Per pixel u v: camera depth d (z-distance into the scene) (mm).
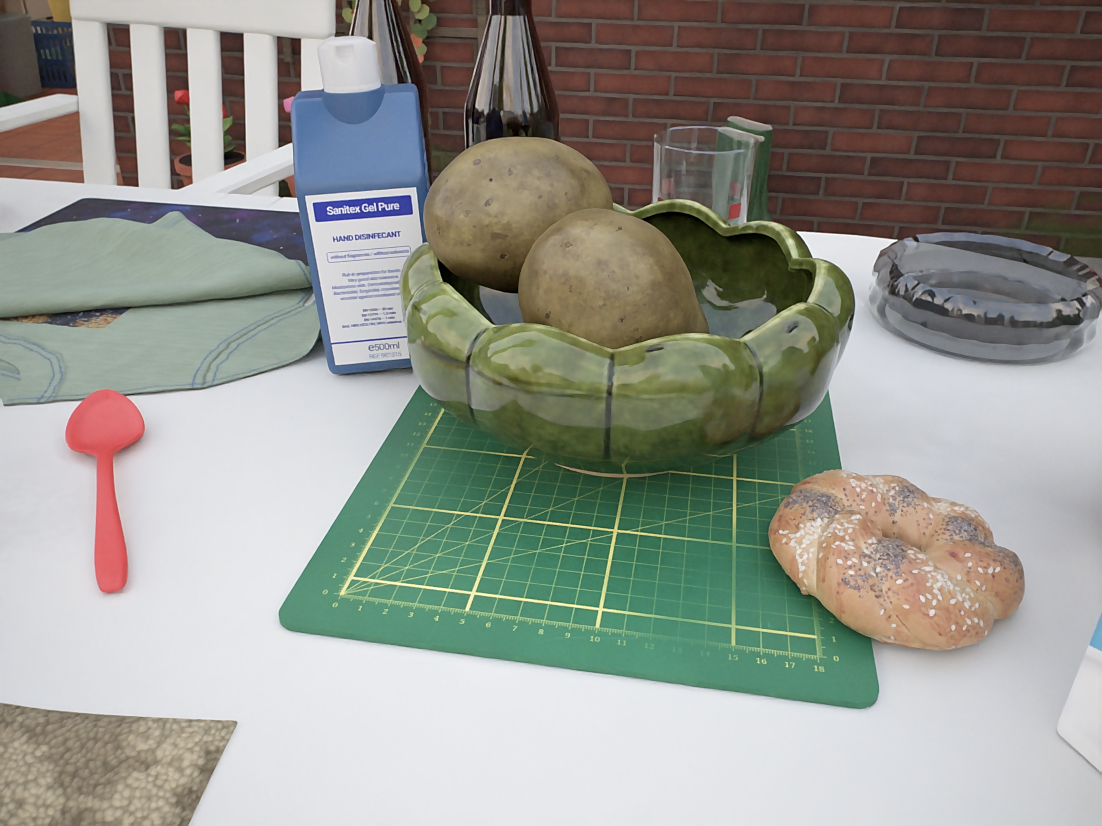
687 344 354
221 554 390
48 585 373
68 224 659
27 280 619
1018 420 492
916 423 489
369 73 472
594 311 355
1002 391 520
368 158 473
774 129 2704
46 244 651
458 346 381
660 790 293
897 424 487
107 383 512
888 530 374
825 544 352
